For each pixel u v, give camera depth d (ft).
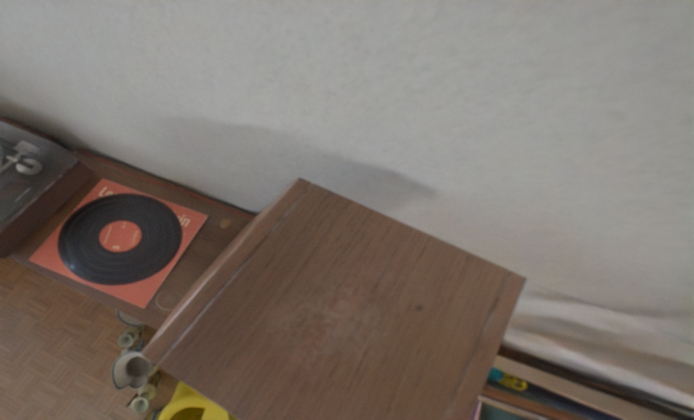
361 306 0.469
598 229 0.540
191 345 0.443
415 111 0.445
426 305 0.471
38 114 1.532
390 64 0.384
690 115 0.299
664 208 0.429
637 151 0.360
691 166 0.351
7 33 0.760
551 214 0.555
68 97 1.060
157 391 2.924
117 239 1.566
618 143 0.360
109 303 1.447
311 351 0.441
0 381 2.950
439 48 0.338
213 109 0.700
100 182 1.725
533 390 2.736
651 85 0.287
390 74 0.399
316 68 0.443
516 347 2.801
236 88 0.579
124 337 2.669
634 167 0.384
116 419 2.822
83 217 1.621
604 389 2.965
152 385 2.658
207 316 0.461
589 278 0.749
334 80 0.452
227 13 0.412
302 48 0.418
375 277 0.490
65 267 1.505
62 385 2.940
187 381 0.422
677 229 0.459
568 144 0.391
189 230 1.599
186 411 2.541
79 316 3.223
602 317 0.993
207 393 0.416
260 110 0.620
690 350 0.953
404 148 0.544
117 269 1.497
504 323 0.460
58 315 3.226
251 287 0.481
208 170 1.234
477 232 0.758
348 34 0.368
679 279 0.589
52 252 1.538
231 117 0.702
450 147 0.490
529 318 1.440
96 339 3.125
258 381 0.423
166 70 0.620
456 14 0.297
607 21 0.255
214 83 0.593
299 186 0.565
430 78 0.380
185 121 0.837
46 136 1.876
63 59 0.773
